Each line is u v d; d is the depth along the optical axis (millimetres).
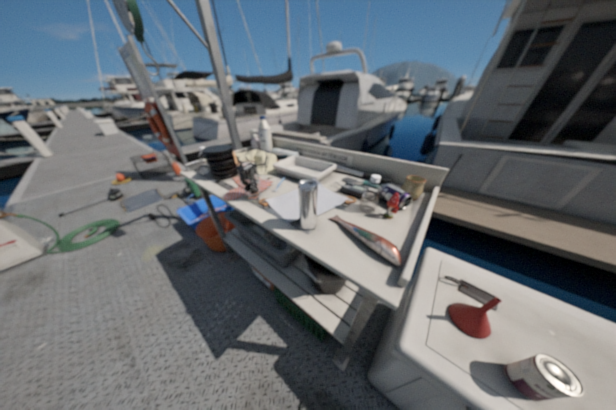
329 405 796
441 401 529
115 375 896
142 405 805
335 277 784
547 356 392
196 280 1362
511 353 480
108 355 968
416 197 648
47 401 815
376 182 541
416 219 567
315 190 450
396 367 609
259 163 956
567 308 575
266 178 873
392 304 345
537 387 379
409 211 605
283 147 1157
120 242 1743
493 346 495
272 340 1017
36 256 1587
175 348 993
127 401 817
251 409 791
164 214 2144
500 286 646
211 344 1006
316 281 880
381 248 423
